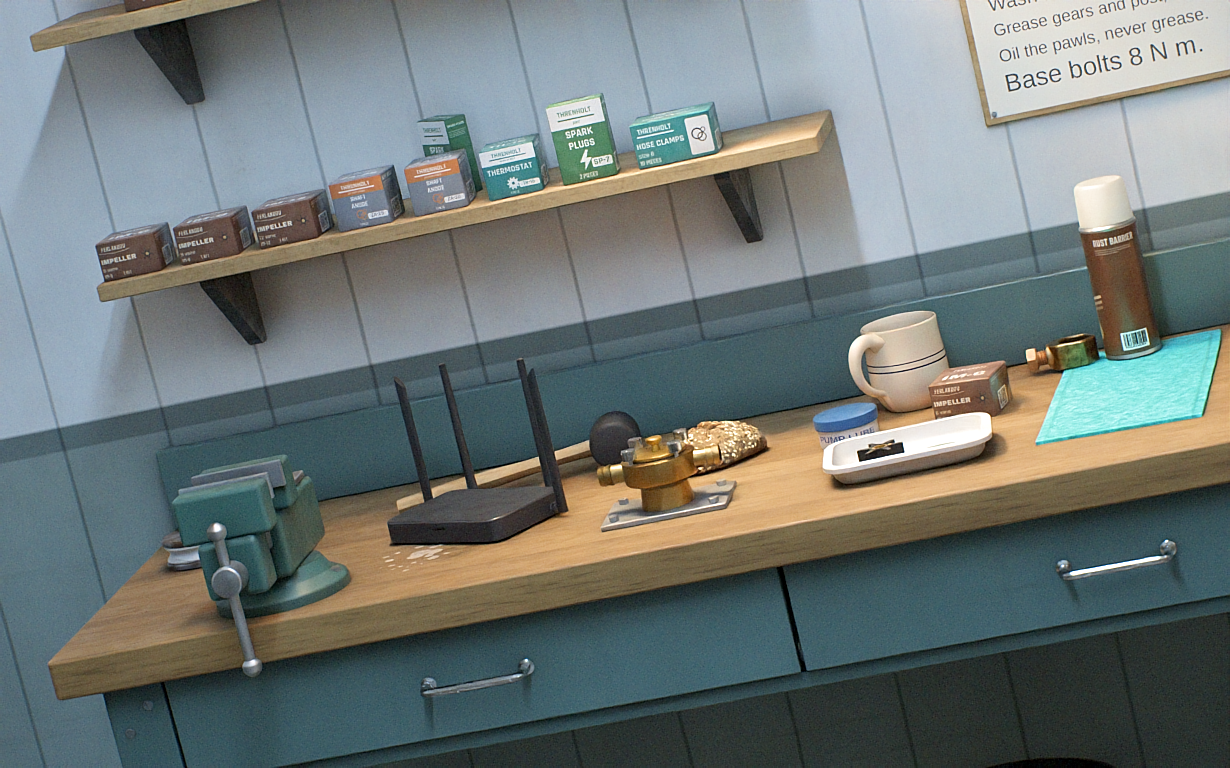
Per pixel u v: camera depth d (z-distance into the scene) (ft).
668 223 14.321
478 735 13.121
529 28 14.222
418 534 13.551
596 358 14.489
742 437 13.670
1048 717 14.561
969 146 14.079
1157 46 13.863
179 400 14.782
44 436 14.902
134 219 14.634
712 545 12.658
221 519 12.733
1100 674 14.489
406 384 14.628
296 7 14.337
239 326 14.440
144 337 14.742
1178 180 13.993
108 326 14.754
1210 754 14.499
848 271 14.261
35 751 15.230
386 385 14.641
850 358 13.705
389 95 14.364
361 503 14.501
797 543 12.612
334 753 13.164
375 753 13.194
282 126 14.456
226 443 14.709
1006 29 13.930
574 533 13.181
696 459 13.124
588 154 13.701
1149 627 14.415
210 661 13.028
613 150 13.712
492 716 13.043
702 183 14.264
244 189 14.539
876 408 13.521
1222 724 14.464
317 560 13.201
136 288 14.025
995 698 14.574
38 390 14.860
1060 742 14.577
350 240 13.858
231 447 14.710
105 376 14.805
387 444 14.611
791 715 14.714
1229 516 12.488
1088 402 13.251
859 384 13.722
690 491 13.169
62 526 14.982
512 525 13.343
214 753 13.231
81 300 14.745
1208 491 12.478
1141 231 14.058
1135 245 13.705
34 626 15.101
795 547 12.616
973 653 12.783
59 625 15.084
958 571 12.671
